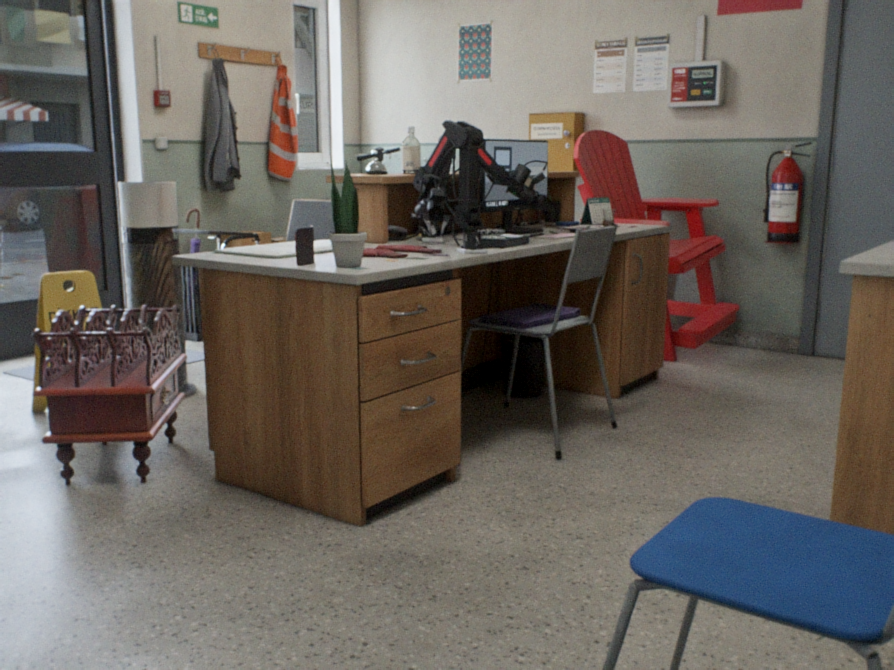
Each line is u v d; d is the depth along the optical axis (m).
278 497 2.767
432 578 2.252
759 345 4.966
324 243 3.143
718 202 4.833
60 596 2.161
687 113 5.007
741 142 4.854
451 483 2.913
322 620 2.048
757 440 3.357
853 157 4.519
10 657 1.896
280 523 2.593
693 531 1.457
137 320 3.109
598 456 3.177
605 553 2.395
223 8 5.352
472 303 4.072
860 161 4.503
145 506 2.721
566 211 4.424
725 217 4.974
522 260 4.118
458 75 5.880
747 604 1.221
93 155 4.986
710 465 3.083
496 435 3.419
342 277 2.421
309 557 2.372
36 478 2.961
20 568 2.309
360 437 2.517
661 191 5.173
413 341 2.629
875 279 2.051
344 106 6.303
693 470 3.033
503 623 2.034
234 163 5.332
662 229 4.062
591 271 3.237
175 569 2.303
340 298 2.466
